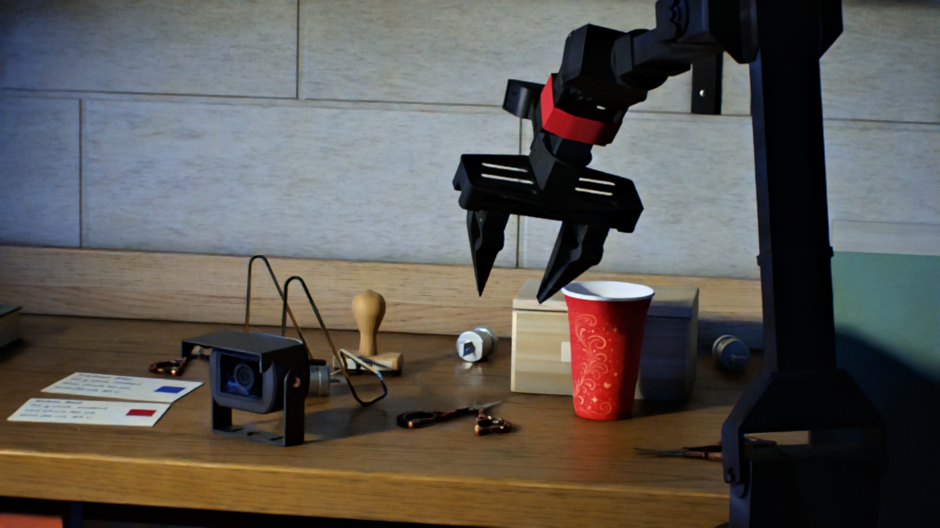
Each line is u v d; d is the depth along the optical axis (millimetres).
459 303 2490
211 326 2517
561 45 2450
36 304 2555
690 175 2453
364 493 1967
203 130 2517
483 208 1968
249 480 1979
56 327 2495
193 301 2530
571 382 2241
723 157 2445
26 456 2004
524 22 2451
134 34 2511
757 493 1546
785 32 1576
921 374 2451
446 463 1995
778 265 1564
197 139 2519
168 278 2530
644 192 2462
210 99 2511
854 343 2456
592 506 1942
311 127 2500
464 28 2461
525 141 2471
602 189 2007
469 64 2466
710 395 2257
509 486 1949
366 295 2303
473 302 2488
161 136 2524
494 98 2468
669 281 2455
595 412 2150
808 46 1580
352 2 2473
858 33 2405
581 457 2024
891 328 2448
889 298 2443
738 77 2430
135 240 2547
